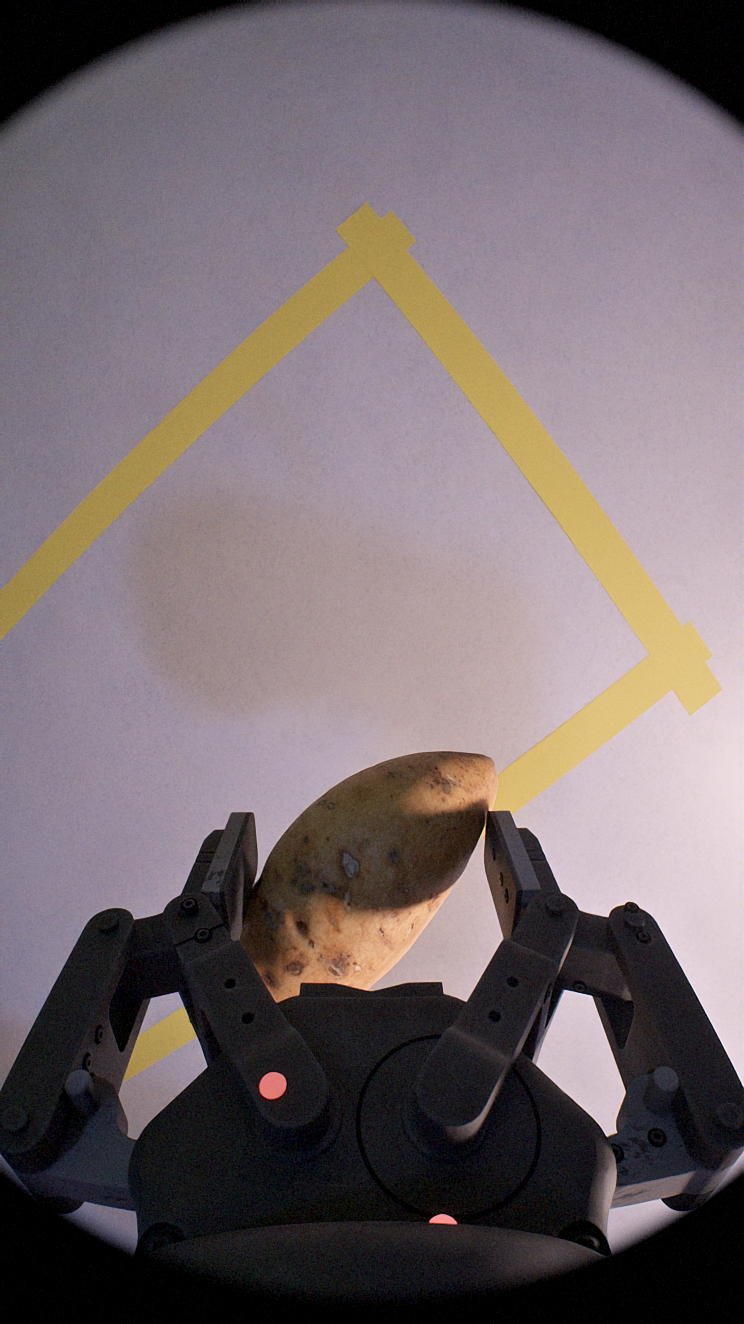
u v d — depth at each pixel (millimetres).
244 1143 80
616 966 120
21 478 380
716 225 302
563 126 307
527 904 136
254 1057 86
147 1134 80
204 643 374
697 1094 82
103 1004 104
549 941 118
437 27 308
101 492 372
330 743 370
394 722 362
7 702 400
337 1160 78
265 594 365
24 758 404
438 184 322
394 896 149
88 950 115
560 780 352
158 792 391
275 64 324
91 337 362
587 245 315
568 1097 87
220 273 346
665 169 302
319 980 147
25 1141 74
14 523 384
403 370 338
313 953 146
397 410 341
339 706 366
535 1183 73
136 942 124
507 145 313
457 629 350
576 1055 371
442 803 160
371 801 158
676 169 301
